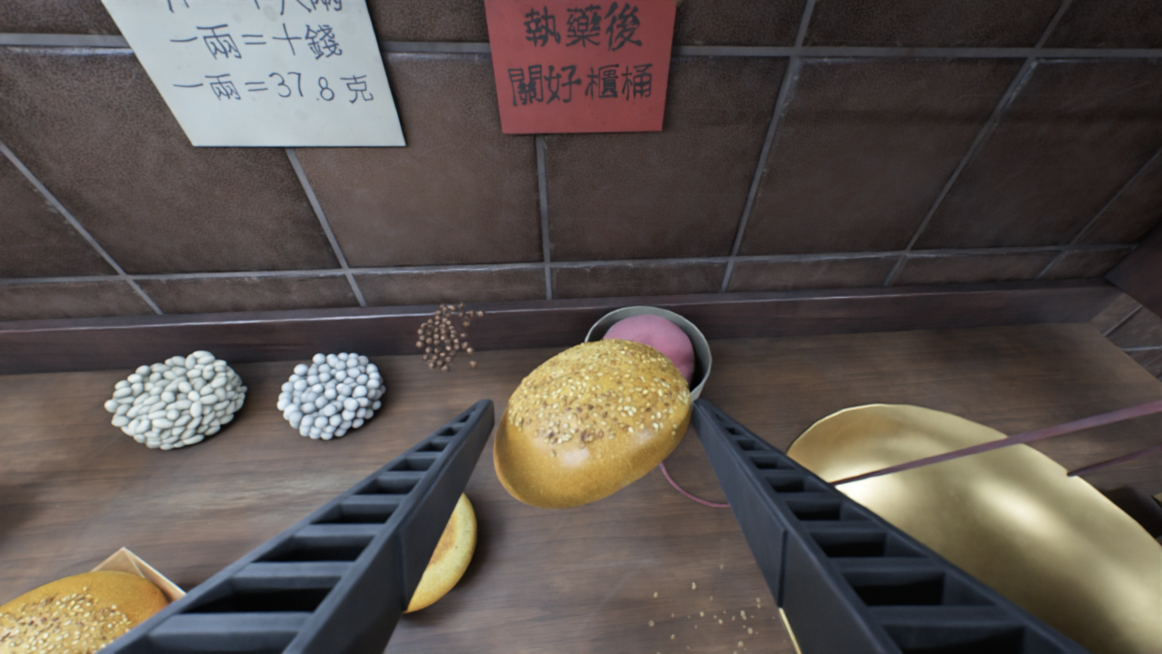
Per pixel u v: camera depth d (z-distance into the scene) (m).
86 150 0.264
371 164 0.285
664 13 0.237
